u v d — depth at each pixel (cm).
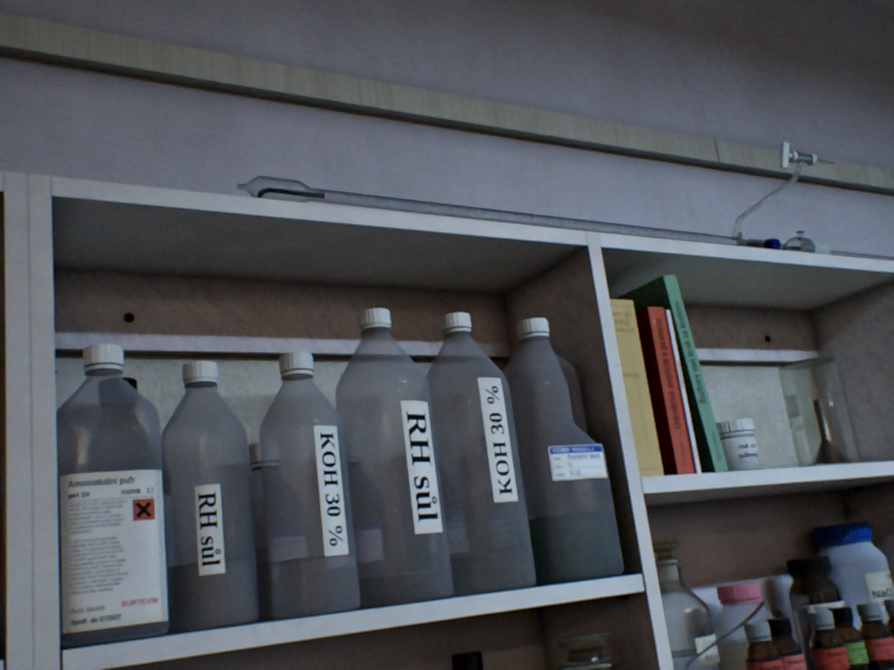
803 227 162.7
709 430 112.3
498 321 123.2
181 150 110.3
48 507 74.2
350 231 96.8
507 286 121.5
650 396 113.2
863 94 183.0
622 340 110.1
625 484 103.2
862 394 145.6
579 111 144.1
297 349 108.2
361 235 98.3
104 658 73.2
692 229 149.1
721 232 152.2
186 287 103.9
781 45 173.8
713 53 164.0
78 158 104.0
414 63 131.0
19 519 72.9
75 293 97.9
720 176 155.9
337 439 89.0
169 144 109.7
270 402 106.5
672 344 113.9
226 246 96.9
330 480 87.0
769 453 142.9
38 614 71.8
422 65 131.5
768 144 164.4
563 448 100.8
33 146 102.0
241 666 97.4
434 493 92.0
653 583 100.7
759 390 145.7
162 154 109.0
